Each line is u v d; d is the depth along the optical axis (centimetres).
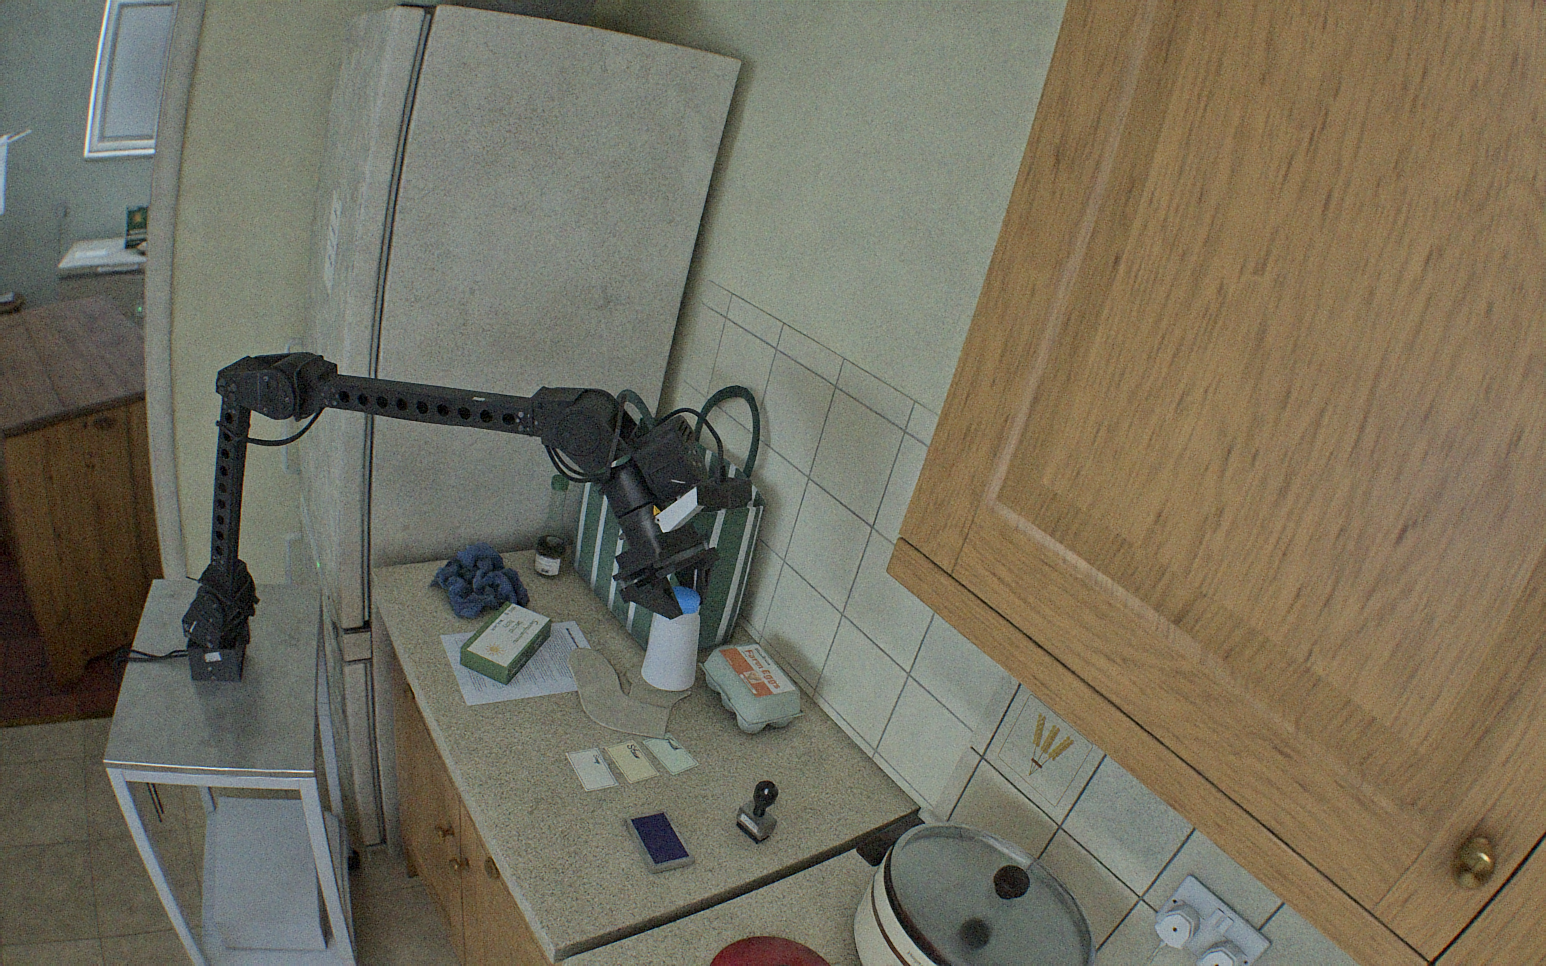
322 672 143.7
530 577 148.1
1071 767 99.1
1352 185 41.9
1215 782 53.2
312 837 107.4
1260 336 49.0
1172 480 55.5
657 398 160.4
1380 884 42.0
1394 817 41.8
